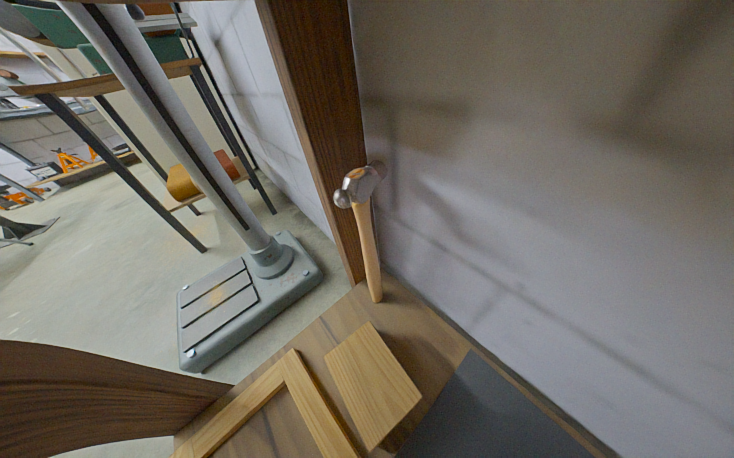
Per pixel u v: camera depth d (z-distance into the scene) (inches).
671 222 3.98
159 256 35.88
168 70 22.20
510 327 10.56
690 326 4.50
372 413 9.59
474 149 7.13
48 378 5.62
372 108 10.06
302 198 35.15
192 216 45.91
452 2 5.13
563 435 9.16
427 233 12.12
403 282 19.28
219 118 28.17
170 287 29.82
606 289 5.84
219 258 33.94
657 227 4.23
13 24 17.48
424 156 9.15
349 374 11.07
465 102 6.48
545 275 7.41
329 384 12.49
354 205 9.05
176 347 22.46
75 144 83.43
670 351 5.09
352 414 9.63
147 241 40.09
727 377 4.43
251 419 11.23
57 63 28.07
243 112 37.26
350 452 9.42
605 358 6.90
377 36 7.56
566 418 10.50
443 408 10.91
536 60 4.53
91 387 6.54
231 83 32.69
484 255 9.44
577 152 4.86
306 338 14.92
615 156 4.29
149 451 15.15
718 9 2.57
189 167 15.69
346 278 28.39
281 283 25.15
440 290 14.52
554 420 9.72
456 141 7.52
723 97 2.82
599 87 3.92
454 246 10.81
